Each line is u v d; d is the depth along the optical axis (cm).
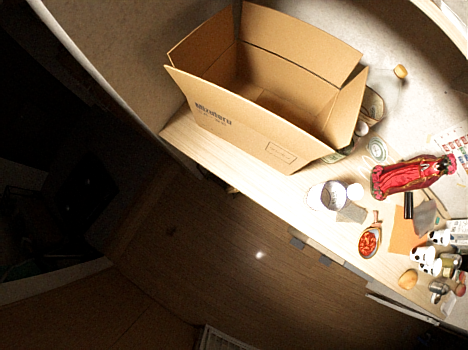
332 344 105.5
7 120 75.6
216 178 131.9
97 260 111.0
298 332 111.2
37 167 123.5
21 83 73.8
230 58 45.3
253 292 120.8
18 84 71.5
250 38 39.4
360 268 43.8
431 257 35.5
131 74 30.8
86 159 123.6
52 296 53.0
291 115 53.2
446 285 30.2
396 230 45.5
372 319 108.6
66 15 12.0
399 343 94.5
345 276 121.1
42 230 100.2
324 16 32.0
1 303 21.9
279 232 130.6
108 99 59.1
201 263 125.9
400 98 35.8
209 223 132.4
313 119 53.0
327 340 107.2
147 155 143.7
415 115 35.4
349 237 46.1
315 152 26.9
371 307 112.1
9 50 47.3
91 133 149.4
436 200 47.5
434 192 47.7
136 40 26.0
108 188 118.8
